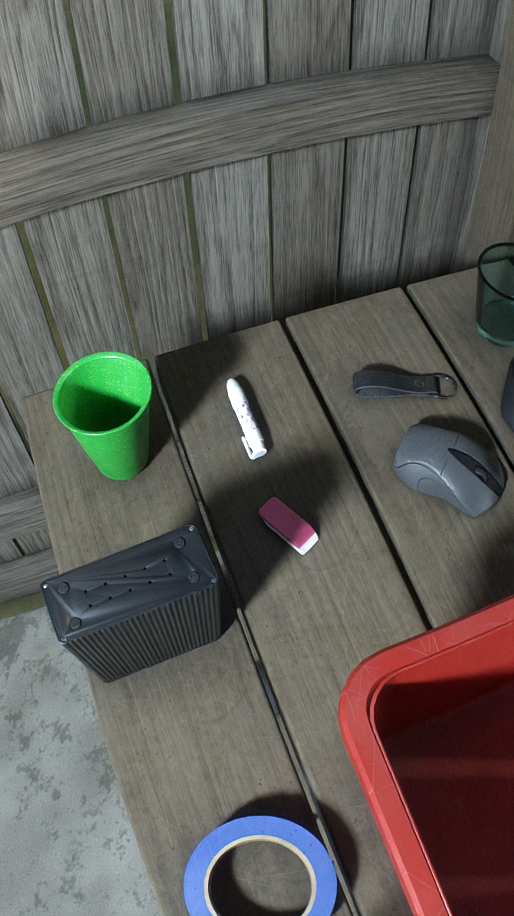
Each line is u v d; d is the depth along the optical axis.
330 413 0.748
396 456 0.690
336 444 0.720
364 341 0.784
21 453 1.232
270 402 0.747
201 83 0.798
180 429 0.736
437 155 1.004
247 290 1.110
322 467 0.707
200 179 0.915
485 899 0.495
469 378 0.756
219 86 0.809
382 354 0.775
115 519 0.686
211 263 1.041
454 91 0.857
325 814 0.544
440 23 0.815
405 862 0.382
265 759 0.569
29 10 0.650
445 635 0.455
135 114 0.800
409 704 0.518
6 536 1.329
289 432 0.729
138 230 0.949
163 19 0.713
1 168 0.760
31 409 0.754
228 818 0.545
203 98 0.811
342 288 1.176
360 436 0.724
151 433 0.733
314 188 0.988
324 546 0.666
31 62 0.701
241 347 0.785
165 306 1.079
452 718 0.577
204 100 0.809
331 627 0.626
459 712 0.579
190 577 0.502
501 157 0.797
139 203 0.913
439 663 0.462
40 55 0.699
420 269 1.199
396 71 0.839
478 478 0.668
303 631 0.625
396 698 0.491
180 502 0.693
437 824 0.531
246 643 0.622
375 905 0.502
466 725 0.573
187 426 0.736
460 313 0.802
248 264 1.067
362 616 0.630
